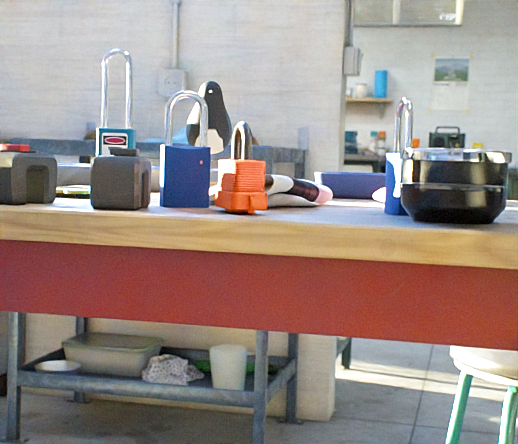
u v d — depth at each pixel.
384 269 0.638
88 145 2.485
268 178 0.779
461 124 7.205
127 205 0.691
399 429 2.834
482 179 0.656
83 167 1.064
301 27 2.828
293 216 0.689
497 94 7.127
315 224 0.623
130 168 0.687
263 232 0.631
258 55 2.865
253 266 0.660
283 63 2.848
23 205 0.714
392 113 7.325
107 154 0.811
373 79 7.343
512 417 1.349
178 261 0.674
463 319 0.628
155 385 2.485
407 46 7.264
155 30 2.939
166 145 0.748
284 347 2.907
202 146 0.762
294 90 2.846
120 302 0.687
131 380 2.507
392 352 3.971
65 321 3.081
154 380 2.659
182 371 2.718
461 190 0.619
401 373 3.583
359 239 0.616
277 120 2.865
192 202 0.756
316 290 0.651
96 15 2.983
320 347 2.880
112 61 2.981
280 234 0.628
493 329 0.623
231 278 0.665
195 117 0.918
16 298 0.706
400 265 0.635
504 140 7.137
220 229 0.638
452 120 7.219
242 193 0.683
